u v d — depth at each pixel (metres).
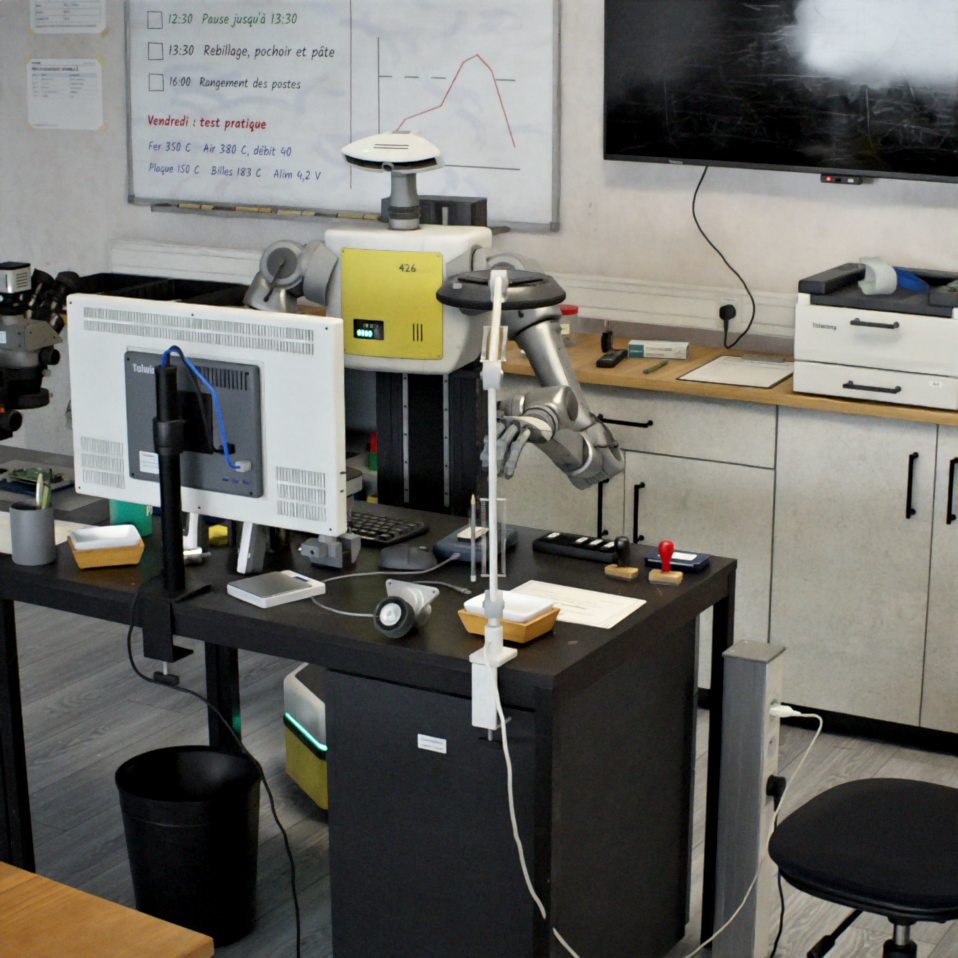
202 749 3.794
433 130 5.281
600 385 4.735
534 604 3.113
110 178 5.872
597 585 3.339
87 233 5.960
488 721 2.984
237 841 3.612
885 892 2.848
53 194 5.995
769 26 4.679
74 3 5.801
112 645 5.279
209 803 3.547
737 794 3.473
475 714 2.992
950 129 4.517
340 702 3.221
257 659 5.182
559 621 3.160
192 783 3.802
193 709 4.834
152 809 3.553
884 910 2.868
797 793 4.340
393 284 3.996
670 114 4.856
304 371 3.168
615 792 3.285
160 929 2.049
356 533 3.587
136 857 3.621
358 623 3.151
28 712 4.800
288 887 3.902
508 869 3.128
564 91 5.081
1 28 5.964
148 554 3.509
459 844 3.165
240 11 5.503
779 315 4.871
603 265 5.135
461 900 3.188
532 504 4.898
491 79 5.163
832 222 4.804
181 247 5.732
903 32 4.521
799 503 4.547
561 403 3.507
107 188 5.886
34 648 5.250
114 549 3.418
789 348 4.931
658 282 5.055
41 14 5.872
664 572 3.339
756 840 3.474
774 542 4.599
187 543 3.487
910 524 4.423
